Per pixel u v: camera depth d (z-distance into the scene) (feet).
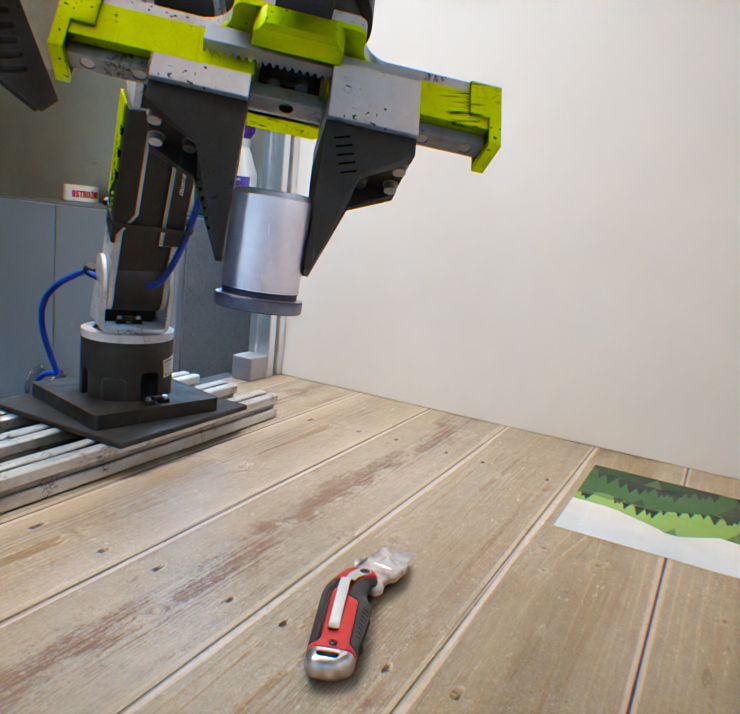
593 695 1.347
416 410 3.236
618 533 2.101
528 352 3.043
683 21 2.626
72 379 2.550
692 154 2.661
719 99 2.599
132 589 1.548
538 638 1.518
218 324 5.659
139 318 2.455
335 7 0.948
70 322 5.723
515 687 1.348
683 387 2.768
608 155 2.802
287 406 3.088
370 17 1.023
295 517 1.990
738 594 1.803
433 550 1.875
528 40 2.897
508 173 2.997
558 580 1.781
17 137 7.665
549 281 2.967
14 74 0.642
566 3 2.811
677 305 2.745
